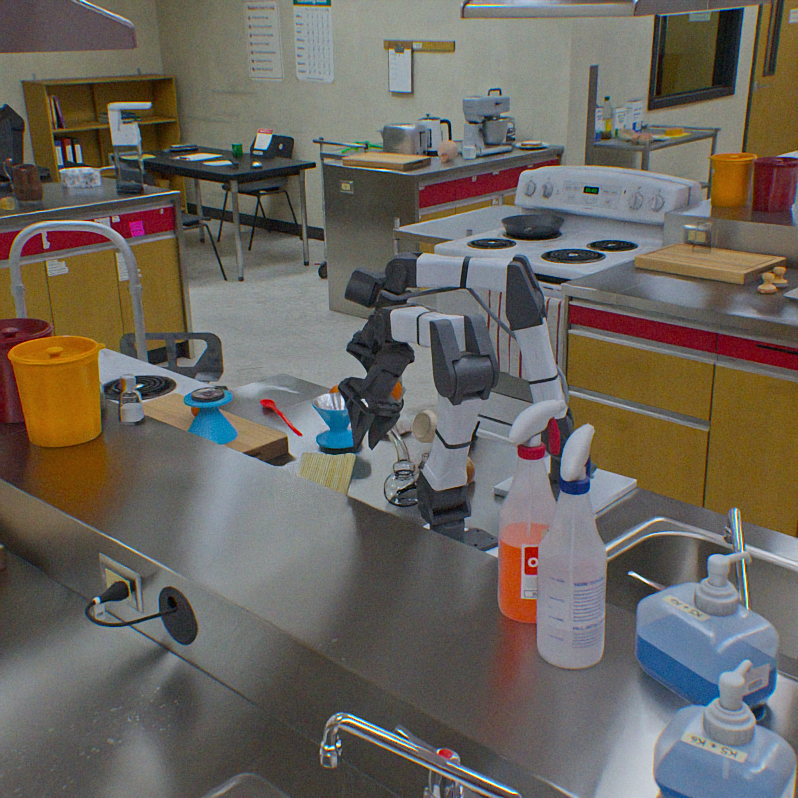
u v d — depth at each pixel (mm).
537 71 7156
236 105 9304
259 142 8157
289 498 1915
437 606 1571
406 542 1754
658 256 4021
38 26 2326
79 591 1918
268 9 8732
